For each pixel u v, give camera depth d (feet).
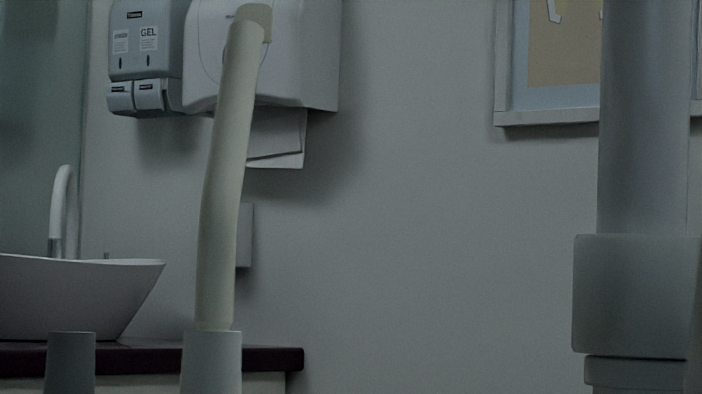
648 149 3.442
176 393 8.127
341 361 8.583
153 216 9.620
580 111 7.643
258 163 8.860
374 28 8.605
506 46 7.951
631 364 3.398
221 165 1.841
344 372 8.563
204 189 1.838
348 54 8.711
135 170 9.754
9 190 9.602
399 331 8.342
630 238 3.390
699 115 7.239
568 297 7.693
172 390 8.106
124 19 9.480
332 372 8.618
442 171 8.237
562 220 7.746
